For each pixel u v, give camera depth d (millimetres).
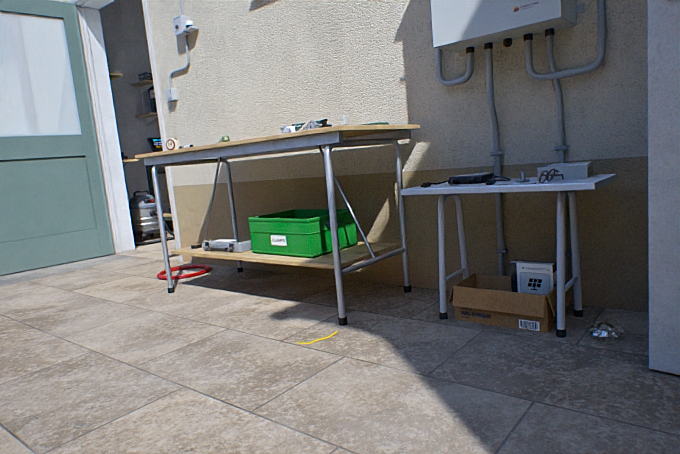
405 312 1969
